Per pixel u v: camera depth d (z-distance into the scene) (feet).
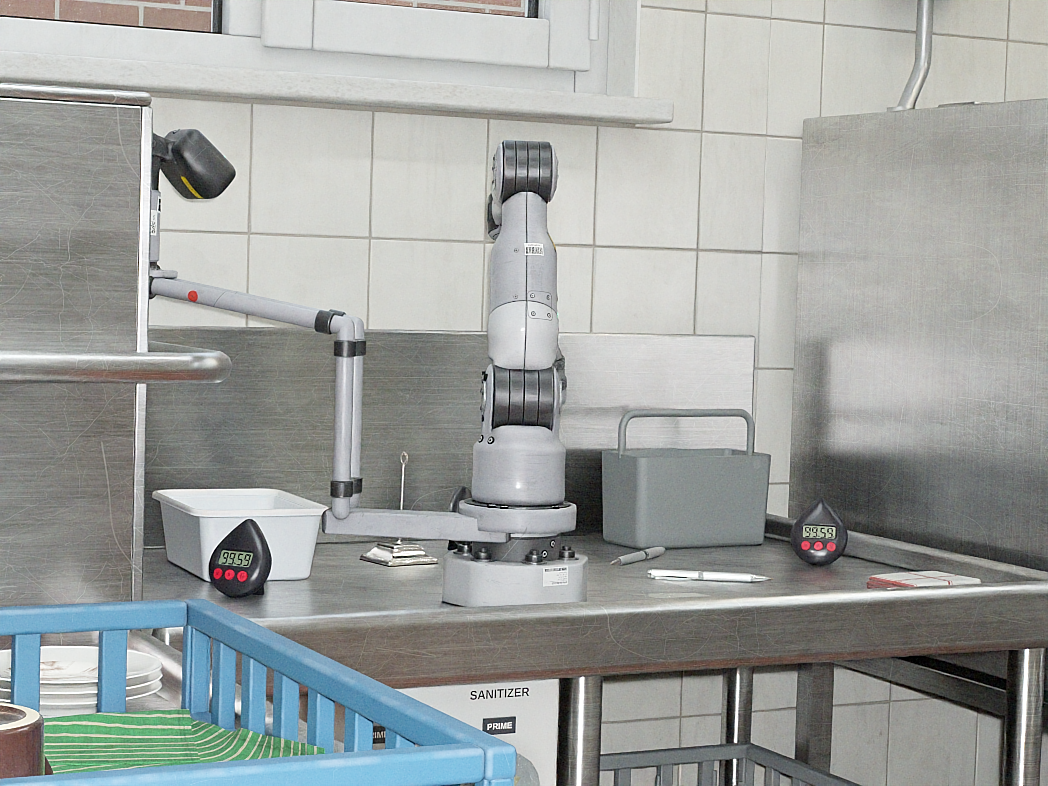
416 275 8.803
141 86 8.085
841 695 9.876
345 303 8.672
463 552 7.278
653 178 9.263
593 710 6.813
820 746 9.523
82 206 5.833
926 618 7.202
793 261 9.608
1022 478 8.169
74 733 4.745
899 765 10.048
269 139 8.486
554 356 7.212
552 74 9.290
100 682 4.922
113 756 4.594
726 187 9.428
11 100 5.731
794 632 6.970
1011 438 8.226
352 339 7.131
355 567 7.982
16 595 5.823
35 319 5.797
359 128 8.652
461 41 9.012
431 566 8.072
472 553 7.247
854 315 9.137
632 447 9.220
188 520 7.606
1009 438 8.237
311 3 8.710
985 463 8.364
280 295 8.548
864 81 9.712
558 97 8.852
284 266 8.547
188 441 8.344
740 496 8.921
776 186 9.542
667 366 9.271
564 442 9.073
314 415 8.567
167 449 8.308
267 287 8.521
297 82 8.348
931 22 9.652
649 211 9.264
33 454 5.818
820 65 9.603
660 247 9.302
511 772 3.594
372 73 8.923
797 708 9.583
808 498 9.440
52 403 5.832
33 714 3.550
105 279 5.875
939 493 8.619
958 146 8.516
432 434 8.800
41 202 5.784
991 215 8.335
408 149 8.750
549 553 7.178
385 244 8.733
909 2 9.793
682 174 9.325
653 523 8.723
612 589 7.634
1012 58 10.072
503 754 3.585
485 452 7.151
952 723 10.171
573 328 9.139
